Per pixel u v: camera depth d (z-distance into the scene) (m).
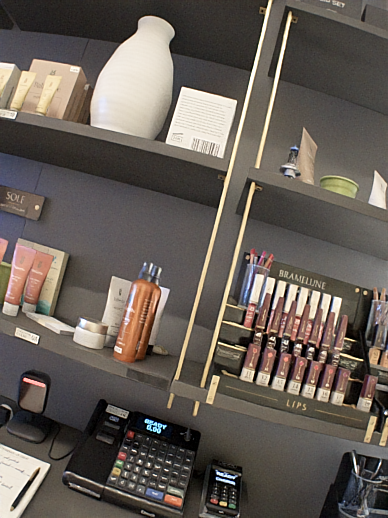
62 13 0.933
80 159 0.872
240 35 0.856
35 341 0.667
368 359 0.759
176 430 0.829
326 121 0.967
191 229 0.957
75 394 0.931
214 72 0.999
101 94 0.776
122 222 0.969
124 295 0.804
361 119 0.963
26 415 0.858
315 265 0.930
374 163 0.948
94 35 1.011
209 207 0.960
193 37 0.917
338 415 0.626
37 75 0.839
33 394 0.818
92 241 0.969
